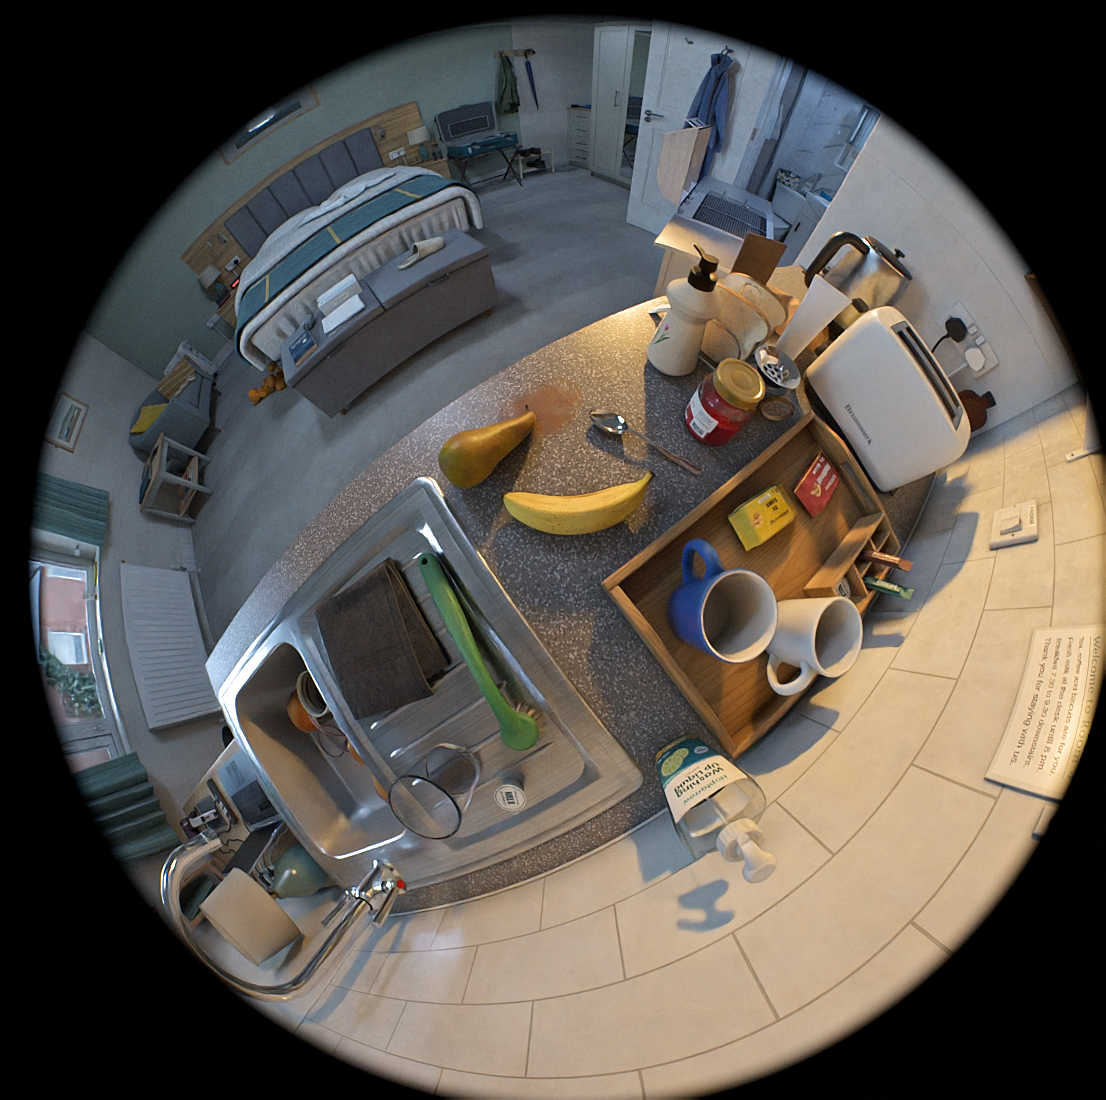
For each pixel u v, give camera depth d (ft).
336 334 2.937
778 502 1.064
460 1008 0.281
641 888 0.692
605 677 1.085
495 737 1.061
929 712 0.470
